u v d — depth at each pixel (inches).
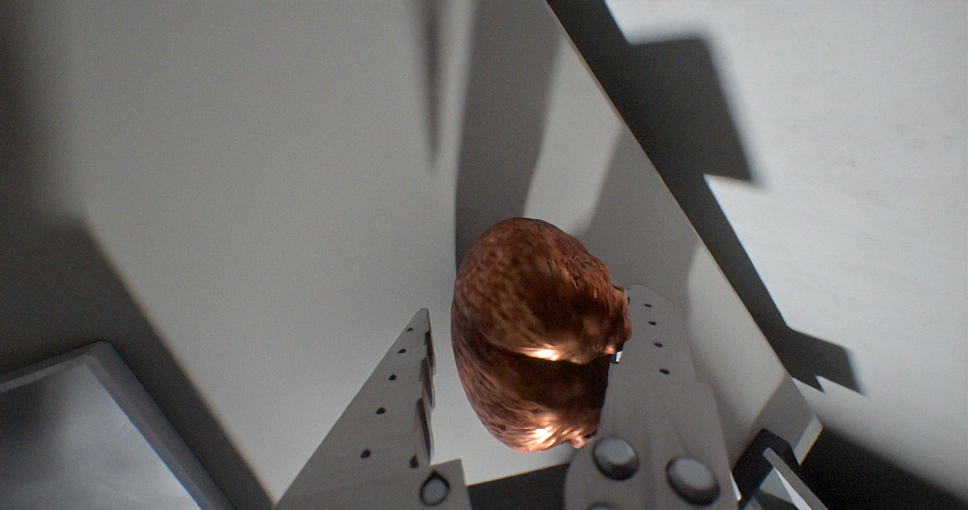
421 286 5.25
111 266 3.69
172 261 3.90
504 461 6.84
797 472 11.75
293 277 4.47
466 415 6.17
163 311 3.97
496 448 6.67
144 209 3.70
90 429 3.59
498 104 5.11
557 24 5.24
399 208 4.84
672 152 8.15
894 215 5.77
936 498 16.50
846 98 4.78
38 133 3.26
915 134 4.60
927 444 12.23
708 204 8.92
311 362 4.81
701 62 5.76
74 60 3.25
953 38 3.64
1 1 2.99
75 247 3.54
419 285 5.23
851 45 4.26
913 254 6.15
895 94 4.38
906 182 5.19
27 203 3.33
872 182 5.54
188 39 3.55
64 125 3.32
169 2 3.43
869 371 10.63
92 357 3.51
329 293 4.70
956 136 4.32
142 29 3.39
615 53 6.80
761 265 9.67
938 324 7.15
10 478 3.41
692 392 2.39
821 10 4.17
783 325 11.88
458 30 4.63
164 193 3.74
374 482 2.10
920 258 6.12
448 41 4.61
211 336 4.23
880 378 10.54
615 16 6.10
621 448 2.00
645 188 6.77
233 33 3.68
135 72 3.44
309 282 4.56
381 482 2.10
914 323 7.59
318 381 4.91
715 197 8.49
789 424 12.50
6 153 3.20
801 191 6.62
